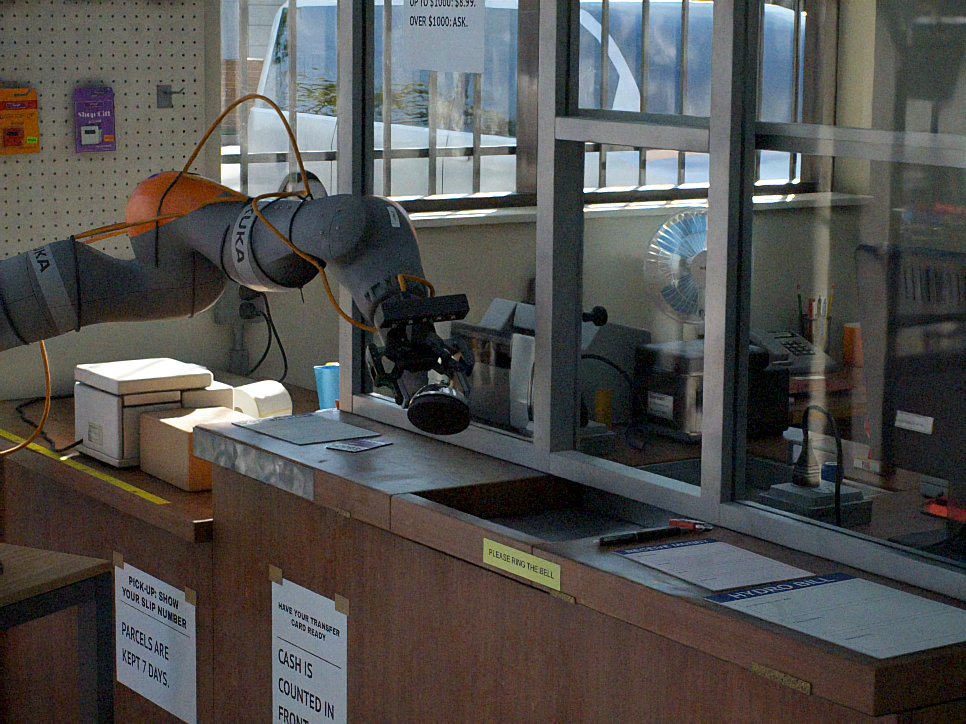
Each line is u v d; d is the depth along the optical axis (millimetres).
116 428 3725
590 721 2595
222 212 3281
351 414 3446
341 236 3085
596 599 2515
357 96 3383
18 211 4339
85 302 3347
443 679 2862
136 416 3738
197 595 3453
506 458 3102
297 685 3198
